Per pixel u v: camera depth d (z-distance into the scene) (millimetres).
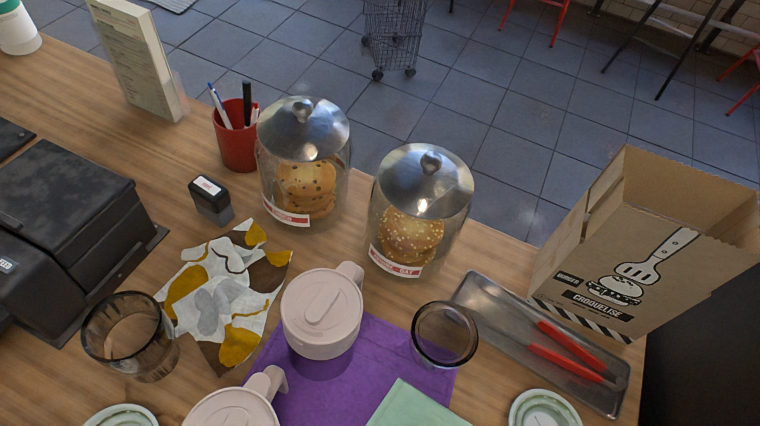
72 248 523
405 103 2272
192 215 697
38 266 490
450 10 2804
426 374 591
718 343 540
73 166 567
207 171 750
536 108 2359
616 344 646
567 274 586
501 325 642
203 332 591
